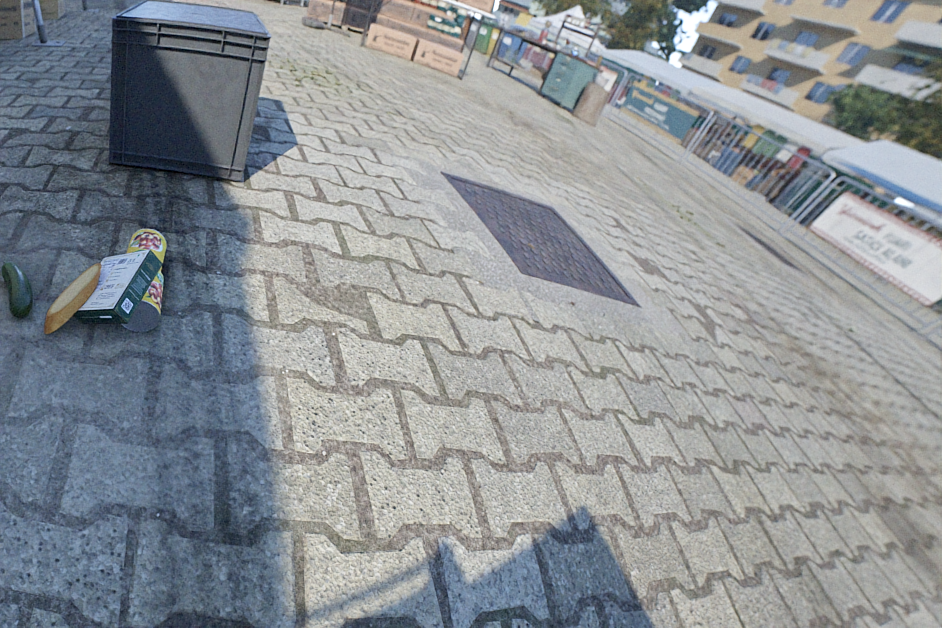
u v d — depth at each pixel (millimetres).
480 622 449
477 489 593
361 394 724
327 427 676
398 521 563
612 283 1075
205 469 623
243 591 504
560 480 591
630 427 663
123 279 729
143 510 581
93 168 1245
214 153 1174
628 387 744
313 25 4364
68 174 1211
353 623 471
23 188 1156
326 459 638
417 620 462
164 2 1307
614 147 3217
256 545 547
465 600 473
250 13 1271
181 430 668
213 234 1030
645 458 606
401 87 2569
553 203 1488
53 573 515
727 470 561
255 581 513
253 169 1296
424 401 716
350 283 935
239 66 981
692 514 503
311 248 1017
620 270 1153
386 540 546
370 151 1533
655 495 544
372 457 637
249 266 951
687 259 1385
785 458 561
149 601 495
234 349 782
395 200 1246
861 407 682
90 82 1886
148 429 668
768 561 401
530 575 483
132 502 586
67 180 1186
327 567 522
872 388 767
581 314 931
